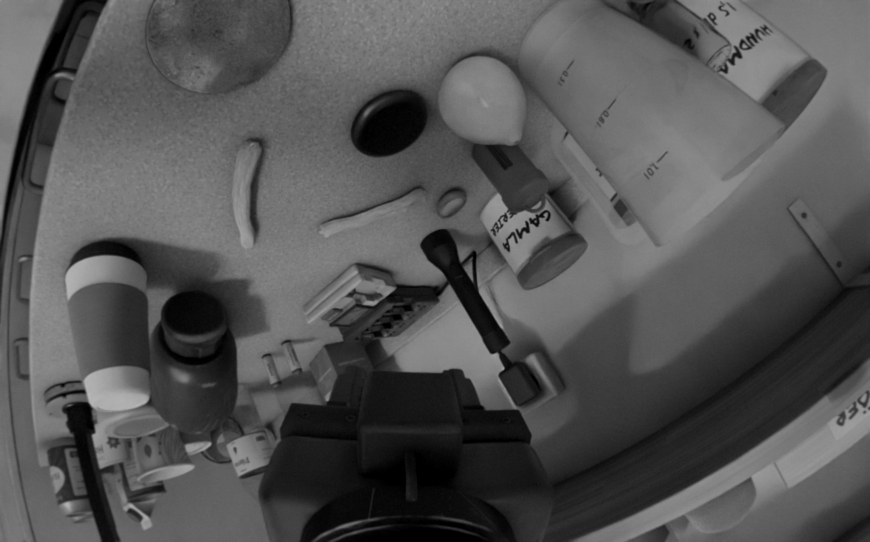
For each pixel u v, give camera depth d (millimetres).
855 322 246
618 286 493
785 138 392
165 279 276
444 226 460
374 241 407
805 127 377
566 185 528
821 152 364
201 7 139
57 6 132
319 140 258
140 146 179
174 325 264
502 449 128
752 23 256
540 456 514
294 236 330
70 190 165
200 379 278
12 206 754
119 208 199
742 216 418
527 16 253
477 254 586
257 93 201
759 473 361
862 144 331
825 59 357
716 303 425
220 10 146
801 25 374
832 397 196
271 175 259
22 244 569
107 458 344
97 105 143
